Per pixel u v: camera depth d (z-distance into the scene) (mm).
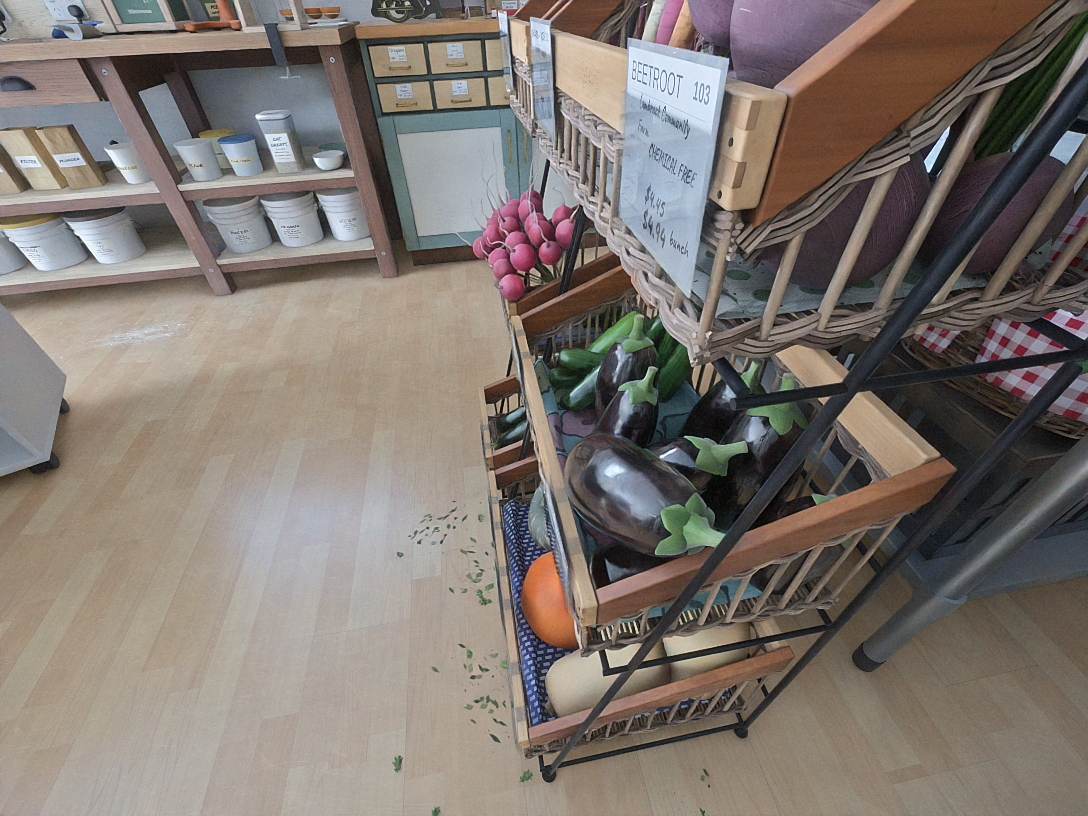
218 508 1198
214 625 973
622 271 738
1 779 788
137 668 914
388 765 786
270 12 1897
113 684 894
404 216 2032
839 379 447
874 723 809
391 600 1001
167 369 1665
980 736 790
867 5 180
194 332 1848
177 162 2035
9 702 876
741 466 501
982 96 182
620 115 289
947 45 162
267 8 1888
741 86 176
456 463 1288
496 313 1885
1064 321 526
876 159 189
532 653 814
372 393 1528
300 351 1724
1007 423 619
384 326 1837
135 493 1244
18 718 856
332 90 1663
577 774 769
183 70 1915
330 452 1334
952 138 275
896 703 830
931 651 892
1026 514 552
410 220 2047
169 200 1799
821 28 192
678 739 756
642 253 300
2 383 1199
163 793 767
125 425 1448
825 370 463
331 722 835
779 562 419
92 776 787
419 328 1818
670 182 224
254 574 1057
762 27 210
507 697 856
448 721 831
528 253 771
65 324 1926
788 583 478
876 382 255
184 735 828
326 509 1185
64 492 1254
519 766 779
